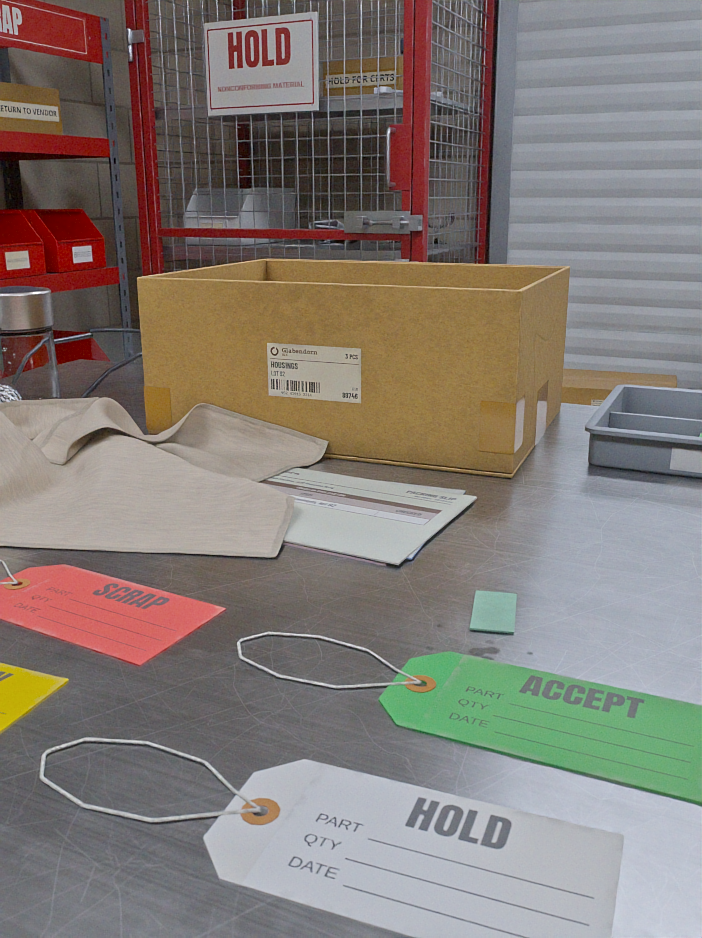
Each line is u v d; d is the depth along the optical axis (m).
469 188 2.938
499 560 0.471
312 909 0.240
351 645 0.380
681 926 0.233
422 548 0.487
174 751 0.307
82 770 0.299
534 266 0.770
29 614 0.409
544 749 0.308
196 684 0.352
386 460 0.638
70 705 0.337
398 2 2.869
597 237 2.751
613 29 2.589
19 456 0.563
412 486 0.582
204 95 2.954
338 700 0.340
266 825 0.271
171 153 3.384
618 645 0.381
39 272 2.446
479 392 0.597
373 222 2.365
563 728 0.320
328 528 0.509
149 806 0.281
